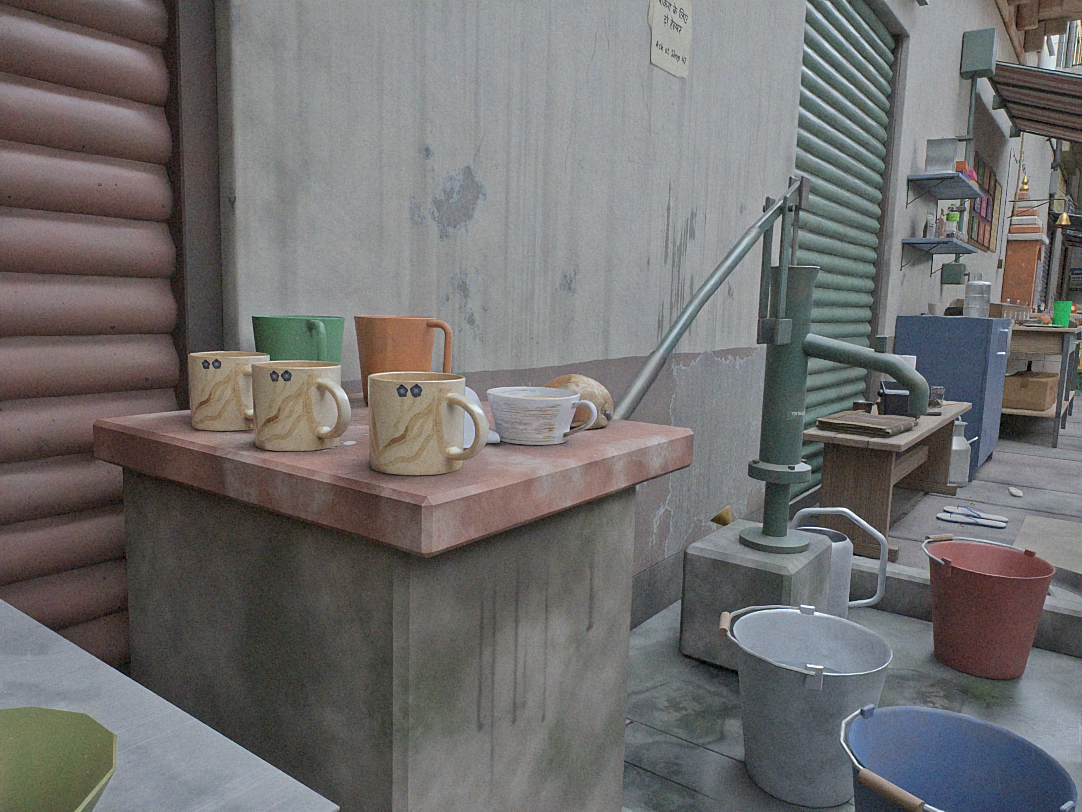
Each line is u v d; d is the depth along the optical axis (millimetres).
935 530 3194
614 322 1881
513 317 1564
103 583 1025
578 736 947
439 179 1359
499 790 825
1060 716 1716
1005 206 7505
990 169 6387
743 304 2515
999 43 6201
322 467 704
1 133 886
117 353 1010
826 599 2030
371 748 719
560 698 905
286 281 1131
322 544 735
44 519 969
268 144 1085
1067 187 13570
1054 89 5402
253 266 1085
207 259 1066
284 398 759
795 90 2695
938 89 4551
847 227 3594
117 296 1002
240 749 384
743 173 2411
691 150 2114
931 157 4131
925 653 2013
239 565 821
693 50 2065
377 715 710
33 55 895
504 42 1459
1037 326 5344
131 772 364
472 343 1472
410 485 646
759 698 1385
